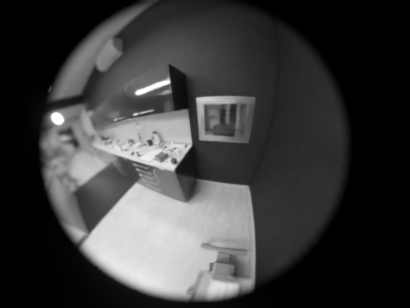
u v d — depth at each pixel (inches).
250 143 37.69
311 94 9.36
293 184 15.23
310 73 7.72
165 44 24.61
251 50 18.69
